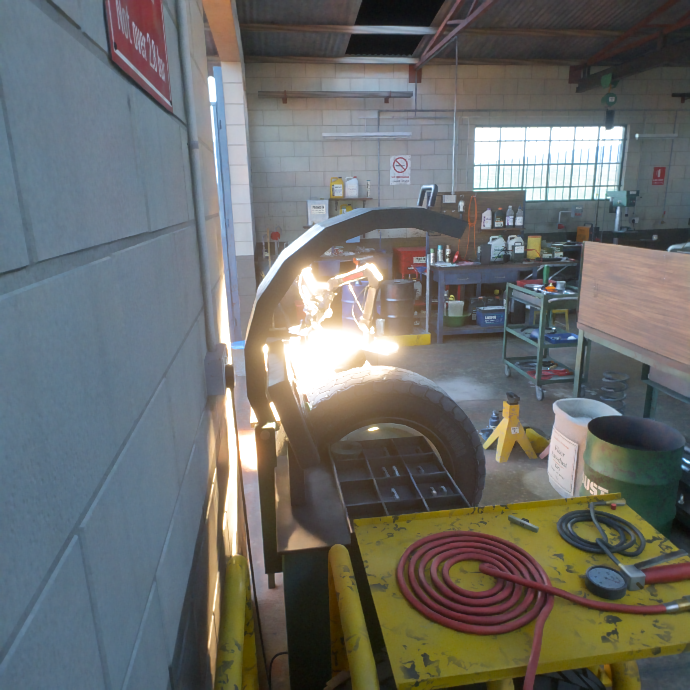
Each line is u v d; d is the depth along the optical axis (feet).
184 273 3.439
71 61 1.584
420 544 3.645
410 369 17.583
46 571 1.208
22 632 1.100
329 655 4.442
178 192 3.380
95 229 1.710
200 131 4.805
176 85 3.575
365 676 2.729
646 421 8.830
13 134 1.194
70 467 1.382
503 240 20.940
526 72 25.249
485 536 3.701
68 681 1.299
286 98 24.087
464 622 2.990
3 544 1.032
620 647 2.820
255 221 25.294
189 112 3.845
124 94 2.186
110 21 1.987
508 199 20.964
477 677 2.635
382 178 25.588
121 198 2.043
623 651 2.727
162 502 2.422
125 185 2.113
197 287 4.010
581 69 25.161
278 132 24.435
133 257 2.160
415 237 26.542
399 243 26.507
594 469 8.292
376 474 5.177
